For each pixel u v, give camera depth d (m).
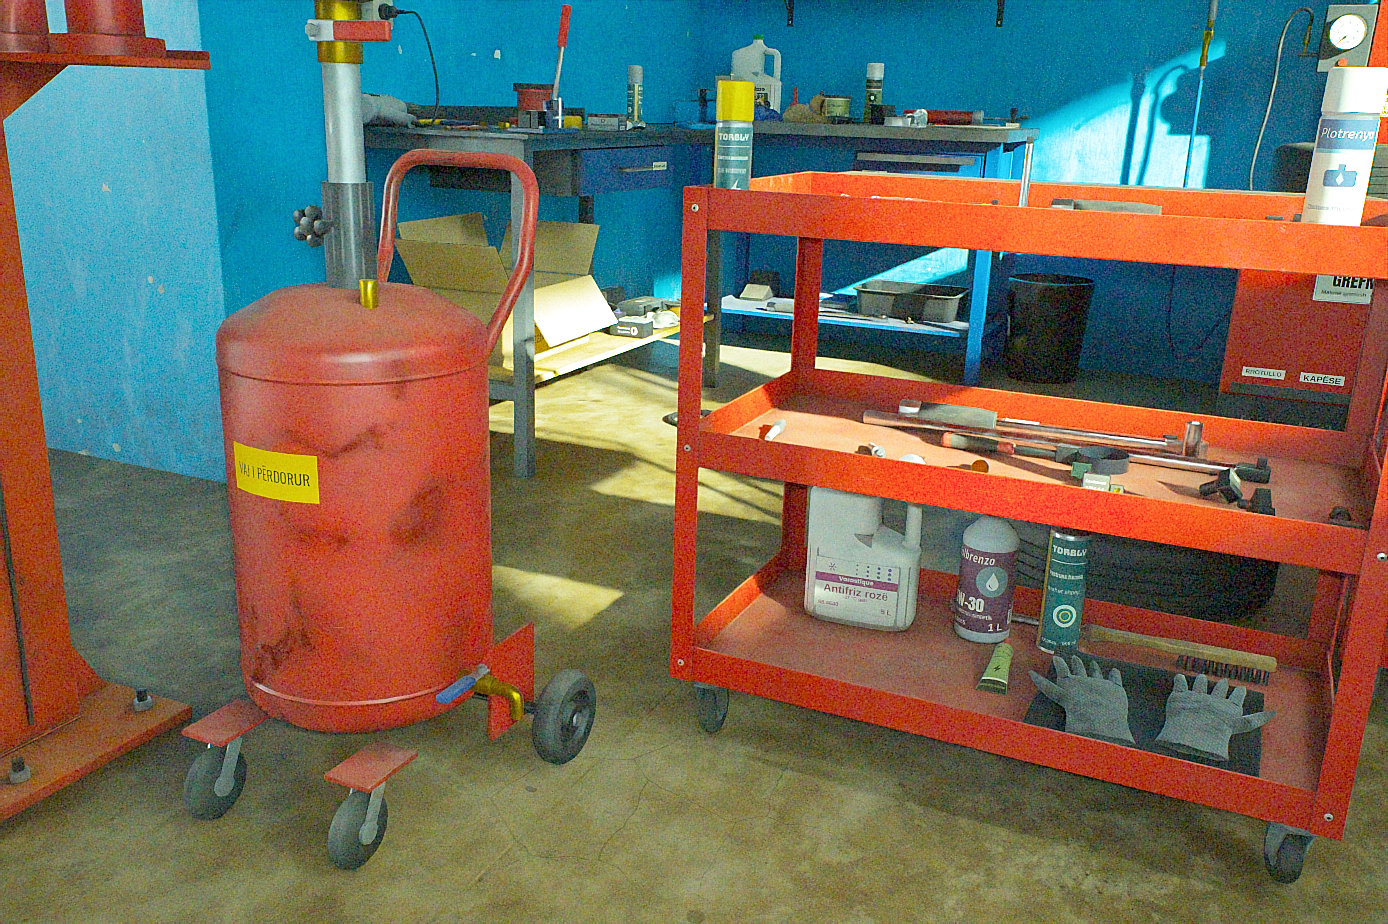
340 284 1.531
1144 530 1.485
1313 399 3.480
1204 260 1.382
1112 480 1.713
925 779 1.791
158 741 1.833
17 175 3.057
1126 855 1.626
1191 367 4.504
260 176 2.915
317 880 1.524
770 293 4.894
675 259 5.084
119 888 1.500
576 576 2.503
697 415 1.702
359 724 1.557
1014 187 1.917
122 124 2.866
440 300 1.569
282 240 3.011
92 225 2.991
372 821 1.539
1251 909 1.527
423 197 3.491
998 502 1.553
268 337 1.436
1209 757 1.619
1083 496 1.506
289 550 1.494
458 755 1.816
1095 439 1.881
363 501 1.474
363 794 1.534
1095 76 4.397
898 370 4.536
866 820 1.684
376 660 1.537
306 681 1.541
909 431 1.937
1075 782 1.797
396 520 1.496
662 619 2.309
